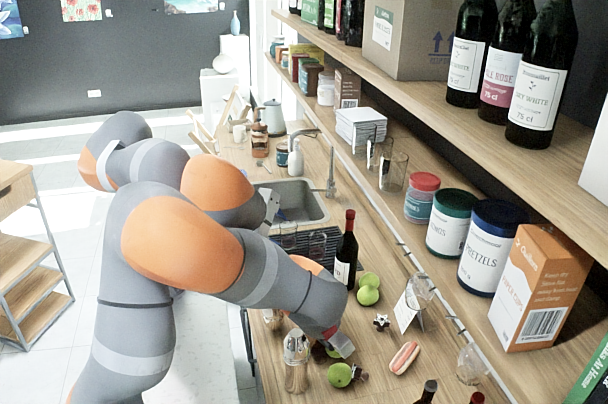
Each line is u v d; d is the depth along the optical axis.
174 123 5.416
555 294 0.564
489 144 0.627
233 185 0.781
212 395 1.188
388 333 1.284
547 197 0.499
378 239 1.716
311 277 0.803
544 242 0.561
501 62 0.653
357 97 1.448
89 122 5.474
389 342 1.252
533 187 0.523
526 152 0.606
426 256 0.842
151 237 0.542
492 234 0.675
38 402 1.945
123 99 5.700
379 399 1.079
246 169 2.236
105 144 0.978
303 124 2.826
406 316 1.282
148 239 0.543
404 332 1.287
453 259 0.834
